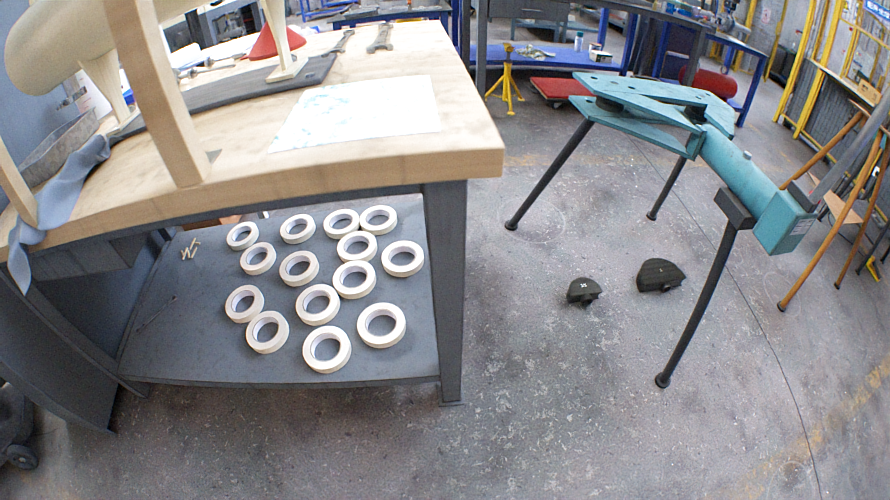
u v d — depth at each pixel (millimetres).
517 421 870
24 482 450
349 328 873
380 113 371
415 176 330
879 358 739
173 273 1009
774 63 4181
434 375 786
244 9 3491
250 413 873
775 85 4013
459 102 387
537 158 1712
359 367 800
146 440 761
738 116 2427
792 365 858
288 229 1119
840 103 1605
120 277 922
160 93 222
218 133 380
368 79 460
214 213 369
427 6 1931
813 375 807
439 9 1841
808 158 2037
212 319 886
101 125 562
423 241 1076
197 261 1044
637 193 1523
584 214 1419
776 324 987
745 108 2103
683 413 829
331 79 474
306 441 831
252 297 941
